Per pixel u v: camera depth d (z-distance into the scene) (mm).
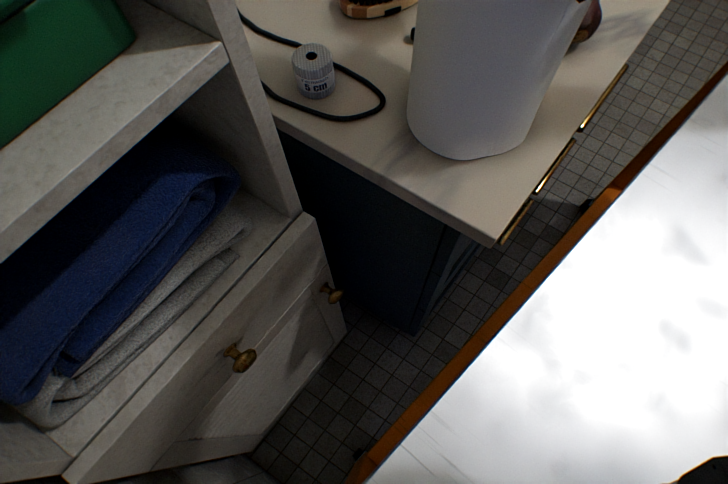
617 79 658
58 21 254
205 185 463
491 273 1364
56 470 452
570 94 552
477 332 1092
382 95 549
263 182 506
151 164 431
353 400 1234
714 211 473
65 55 268
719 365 415
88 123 279
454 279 1209
